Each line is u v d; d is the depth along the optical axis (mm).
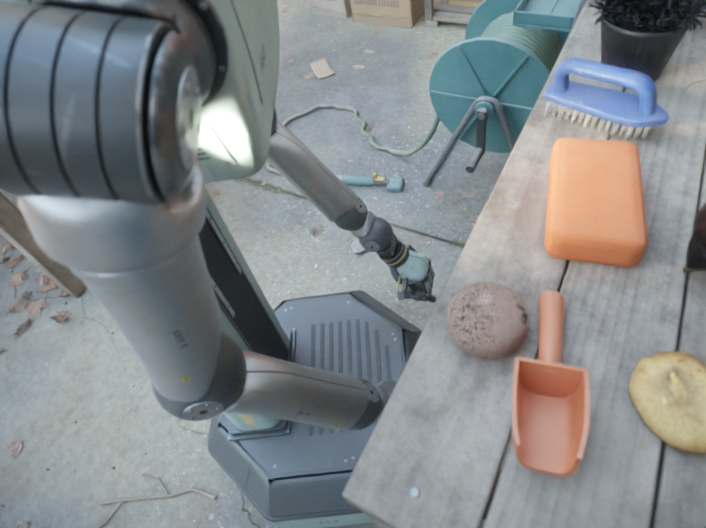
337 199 959
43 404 1446
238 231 1815
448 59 1449
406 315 1488
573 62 660
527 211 604
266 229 1804
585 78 770
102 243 301
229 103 403
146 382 1450
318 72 2488
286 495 989
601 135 678
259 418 992
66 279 1643
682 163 624
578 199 541
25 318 1671
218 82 382
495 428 440
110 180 268
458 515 399
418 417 455
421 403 463
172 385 475
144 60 255
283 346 1112
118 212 292
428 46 2522
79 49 250
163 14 301
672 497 388
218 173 495
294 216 1830
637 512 385
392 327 1178
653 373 442
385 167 1946
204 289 421
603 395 447
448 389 469
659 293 508
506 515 395
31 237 1502
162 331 406
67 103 246
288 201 1888
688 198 585
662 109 644
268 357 615
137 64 253
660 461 415
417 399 466
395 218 1758
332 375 688
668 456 408
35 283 1773
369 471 430
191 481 1247
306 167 914
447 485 414
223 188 1988
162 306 383
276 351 1053
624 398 443
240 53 397
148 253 322
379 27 2719
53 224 290
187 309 406
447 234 1678
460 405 458
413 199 1809
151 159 276
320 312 1232
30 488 1288
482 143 1514
